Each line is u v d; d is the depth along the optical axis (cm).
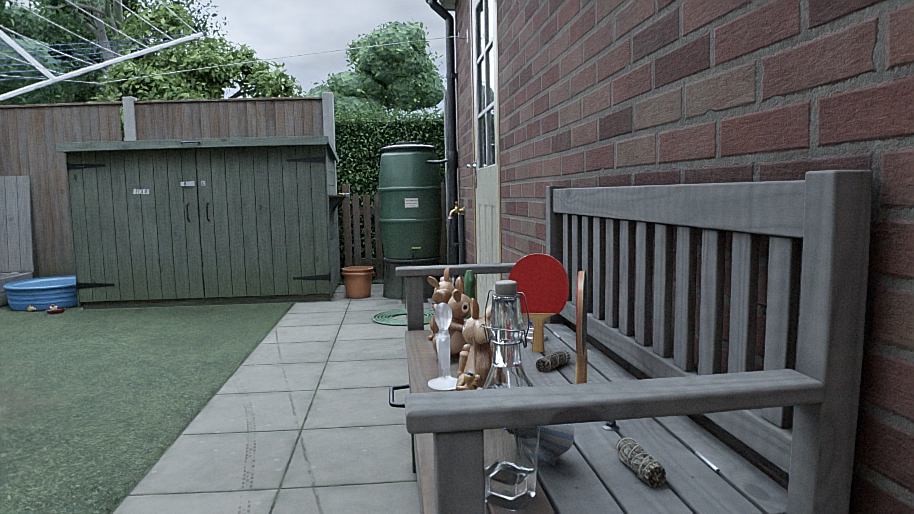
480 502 60.3
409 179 470.5
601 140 147.0
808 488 65.6
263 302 478.0
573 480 80.6
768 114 80.7
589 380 123.7
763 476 79.3
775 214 72.4
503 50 265.7
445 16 435.8
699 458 86.2
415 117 596.8
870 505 63.6
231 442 204.0
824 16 68.6
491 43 302.1
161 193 457.7
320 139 457.0
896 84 58.7
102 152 449.7
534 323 146.3
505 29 259.4
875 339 62.9
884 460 61.7
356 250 568.9
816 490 64.5
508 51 254.9
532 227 223.1
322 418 225.8
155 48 283.5
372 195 608.1
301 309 448.9
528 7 216.1
